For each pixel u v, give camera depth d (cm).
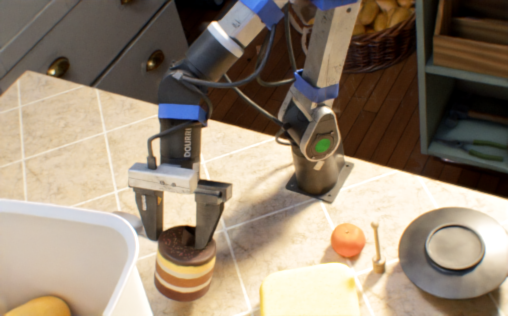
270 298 105.6
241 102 270.8
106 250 88.9
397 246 113.3
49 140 145.6
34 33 204.2
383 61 266.1
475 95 209.9
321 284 105.6
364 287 109.5
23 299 103.1
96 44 227.7
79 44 221.1
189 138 100.4
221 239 120.7
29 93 157.2
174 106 97.7
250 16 96.3
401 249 107.1
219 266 117.0
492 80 172.0
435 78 189.8
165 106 97.7
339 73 108.7
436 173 231.0
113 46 234.9
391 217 117.2
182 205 127.3
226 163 132.2
